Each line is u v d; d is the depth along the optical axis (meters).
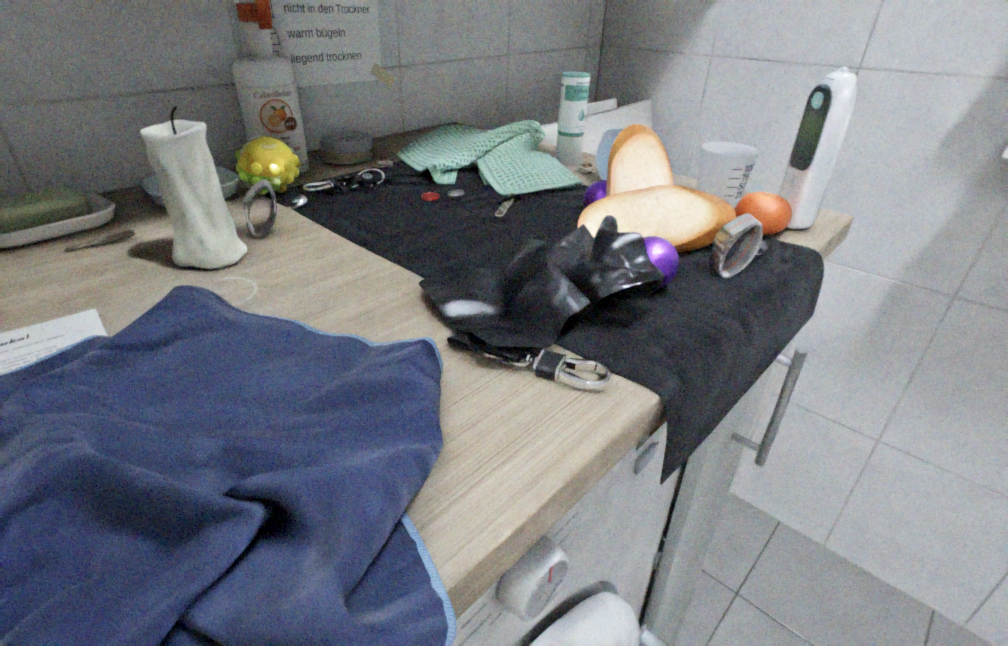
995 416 0.958
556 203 0.616
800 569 1.225
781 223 0.529
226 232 0.469
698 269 0.479
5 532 0.201
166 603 0.202
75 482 0.212
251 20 0.599
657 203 0.496
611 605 0.516
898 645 1.092
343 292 0.436
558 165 0.702
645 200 0.497
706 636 1.095
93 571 0.209
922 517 1.103
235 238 0.480
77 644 0.190
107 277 0.451
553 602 0.459
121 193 0.627
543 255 0.400
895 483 1.114
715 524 0.851
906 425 1.059
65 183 0.605
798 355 0.580
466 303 0.404
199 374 0.320
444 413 0.315
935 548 1.108
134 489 0.215
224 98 0.689
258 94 0.628
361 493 0.217
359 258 0.489
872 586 1.195
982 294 0.908
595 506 0.433
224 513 0.223
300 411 0.310
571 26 1.112
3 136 0.557
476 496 0.265
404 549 0.237
